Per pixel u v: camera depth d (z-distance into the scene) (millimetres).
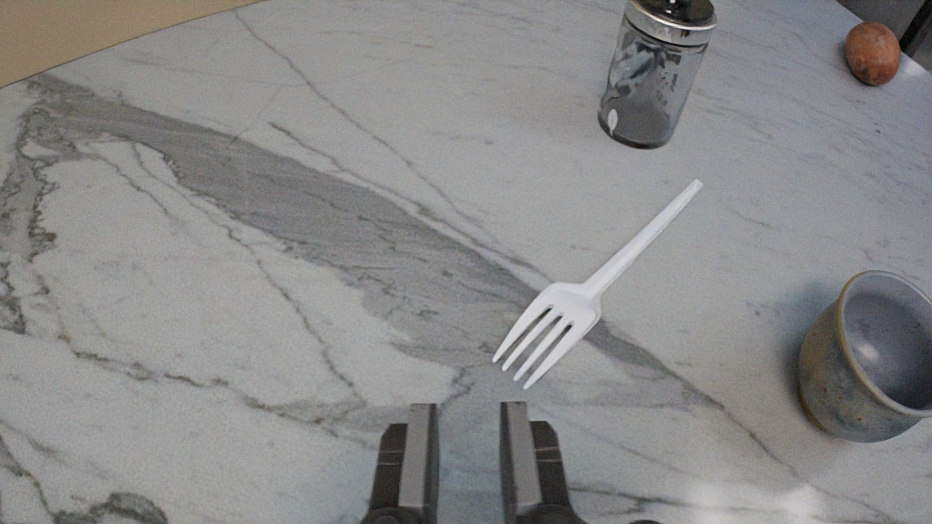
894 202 415
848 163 440
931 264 375
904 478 271
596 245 366
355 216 371
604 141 428
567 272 352
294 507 260
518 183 396
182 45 493
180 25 517
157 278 335
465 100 449
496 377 308
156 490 257
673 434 291
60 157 398
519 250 361
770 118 466
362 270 346
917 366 267
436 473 134
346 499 264
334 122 427
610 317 334
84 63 480
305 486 267
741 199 400
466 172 400
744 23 575
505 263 354
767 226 386
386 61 478
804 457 282
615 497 270
